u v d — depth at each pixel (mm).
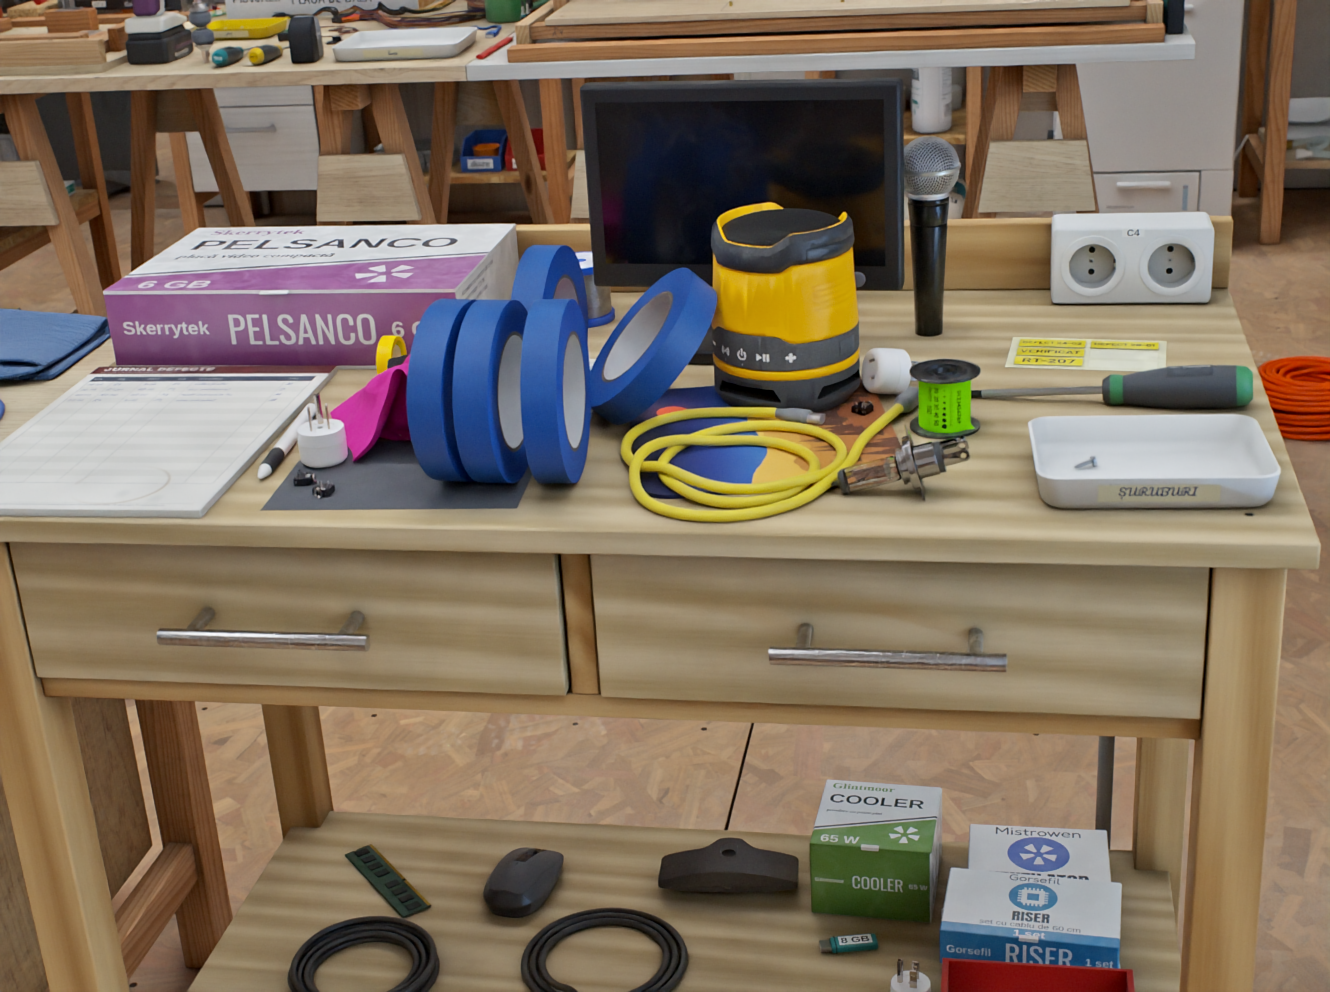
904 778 2314
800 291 1317
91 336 1760
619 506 1228
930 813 1737
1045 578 1175
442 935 1738
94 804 1840
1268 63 4707
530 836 1883
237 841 2274
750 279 1321
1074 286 1558
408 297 1493
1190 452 1247
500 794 2337
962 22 2550
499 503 1244
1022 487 1216
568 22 2644
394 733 2496
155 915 1890
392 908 1783
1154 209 4306
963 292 1619
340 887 1821
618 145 1472
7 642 1338
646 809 2285
